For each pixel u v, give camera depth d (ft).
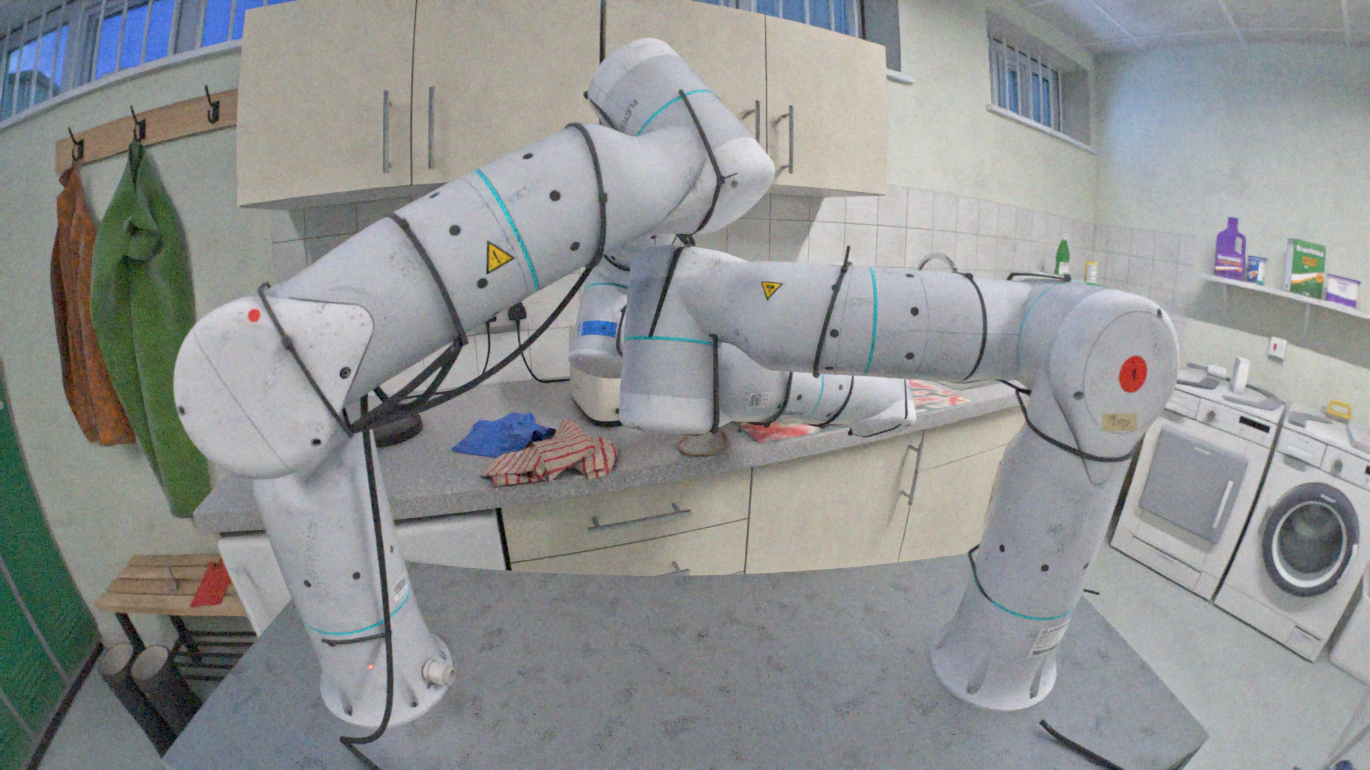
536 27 3.010
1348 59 1.989
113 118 2.508
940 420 3.803
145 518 3.425
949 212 5.929
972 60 5.512
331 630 1.190
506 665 1.620
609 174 1.122
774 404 1.861
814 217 5.248
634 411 1.578
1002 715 1.271
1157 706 1.068
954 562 2.140
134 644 2.760
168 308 3.076
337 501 1.156
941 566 2.124
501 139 3.153
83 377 2.638
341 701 1.255
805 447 3.348
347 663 1.228
